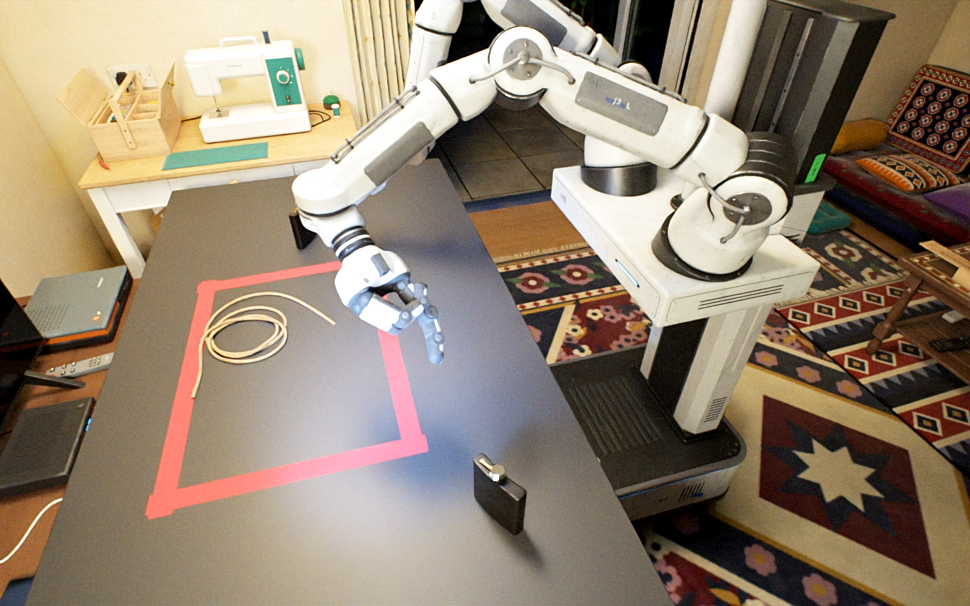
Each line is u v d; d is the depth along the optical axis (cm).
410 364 105.7
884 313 226.3
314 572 74.6
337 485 85.1
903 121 303.7
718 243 86.0
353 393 100.0
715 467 140.3
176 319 116.8
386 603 71.4
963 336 195.1
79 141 208.7
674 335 142.4
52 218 197.8
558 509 81.6
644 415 153.5
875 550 149.0
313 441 91.7
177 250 138.0
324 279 127.8
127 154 179.3
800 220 103.8
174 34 196.2
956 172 281.5
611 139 79.9
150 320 116.6
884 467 169.4
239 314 118.0
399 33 214.7
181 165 175.9
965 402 188.5
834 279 246.2
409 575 74.2
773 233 105.0
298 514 81.3
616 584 73.1
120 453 90.1
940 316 202.9
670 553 148.7
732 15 88.9
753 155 78.0
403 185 165.2
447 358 106.9
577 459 88.5
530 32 74.6
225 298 122.4
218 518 80.9
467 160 351.1
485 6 102.3
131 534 79.1
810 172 98.6
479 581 73.5
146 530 79.5
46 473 109.2
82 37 189.0
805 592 140.5
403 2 203.9
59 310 146.2
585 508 81.7
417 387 101.0
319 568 75.0
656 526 154.8
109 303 148.4
